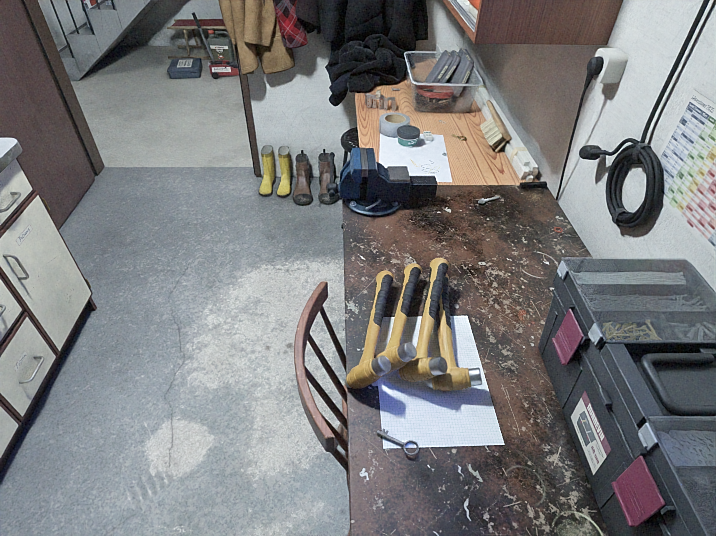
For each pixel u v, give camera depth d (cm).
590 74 106.9
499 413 82.6
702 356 66.0
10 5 205.8
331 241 238.6
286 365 180.3
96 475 147.1
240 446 155.3
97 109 351.9
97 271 217.7
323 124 263.2
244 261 225.4
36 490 143.2
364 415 81.7
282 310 201.9
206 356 182.6
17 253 148.6
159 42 467.3
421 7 216.5
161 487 144.8
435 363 80.7
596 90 115.4
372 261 112.7
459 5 128.0
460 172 150.5
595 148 109.5
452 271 110.7
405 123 166.0
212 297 206.8
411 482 73.2
